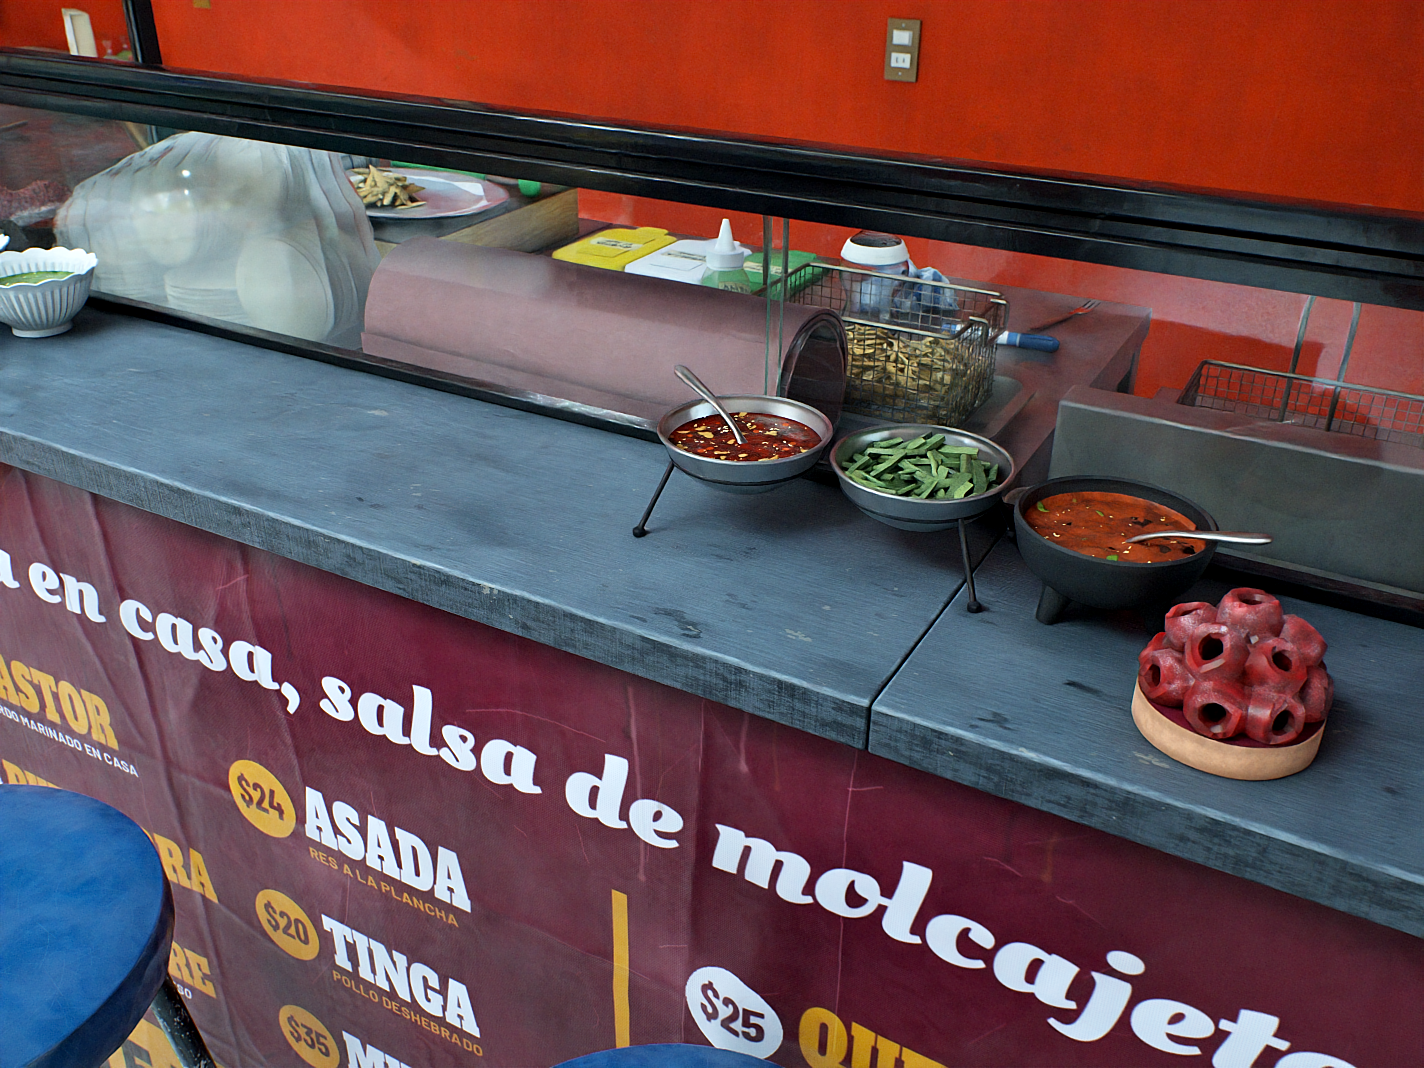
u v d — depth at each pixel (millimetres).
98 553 1083
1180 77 2262
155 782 1196
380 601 919
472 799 963
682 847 871
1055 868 722
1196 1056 726
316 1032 1247
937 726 698
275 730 1062
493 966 1044
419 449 1011
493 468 981
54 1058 868
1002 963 771
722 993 913
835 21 2576
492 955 1038
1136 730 695
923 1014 823
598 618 793
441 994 1102
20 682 1249
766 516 914
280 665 1019
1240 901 672
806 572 844
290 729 1050
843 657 755
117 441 1019
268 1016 1284
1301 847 619
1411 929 609
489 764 934
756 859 841
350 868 1089
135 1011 931
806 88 2669
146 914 969
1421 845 616
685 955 918
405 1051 1175
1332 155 2178
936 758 707
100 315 1292
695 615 795
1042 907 738
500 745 921
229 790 1140
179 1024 1030
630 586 826
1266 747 648
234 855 1184
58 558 1119
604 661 805
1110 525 792
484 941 1035
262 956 1238
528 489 949
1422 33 2040
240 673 1051
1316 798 646
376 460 992
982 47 2434
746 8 2673
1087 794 668
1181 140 2302
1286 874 629
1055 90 2390
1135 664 751
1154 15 2246
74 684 1197
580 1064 852
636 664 792
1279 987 682
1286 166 2224
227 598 1019
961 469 838
